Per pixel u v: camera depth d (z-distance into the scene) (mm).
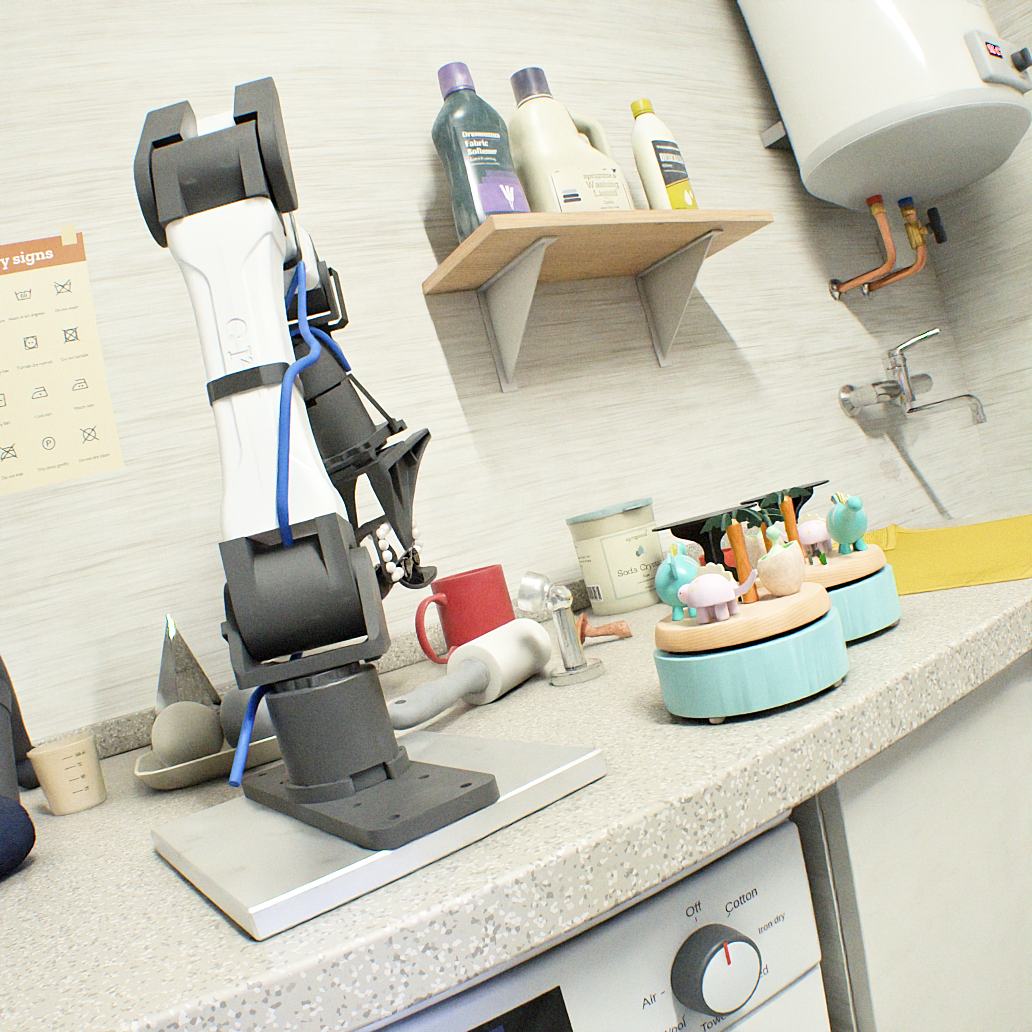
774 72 1334
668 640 488
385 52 1128
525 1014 375
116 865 459
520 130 1086
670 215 1049
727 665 457
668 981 415
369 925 314
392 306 1097
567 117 1101
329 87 1083
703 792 383
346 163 1085
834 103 1221
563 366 1210
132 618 909
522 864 342
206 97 1000
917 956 488
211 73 1005
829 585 553
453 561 1101
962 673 486
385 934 308
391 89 1127
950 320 1689
